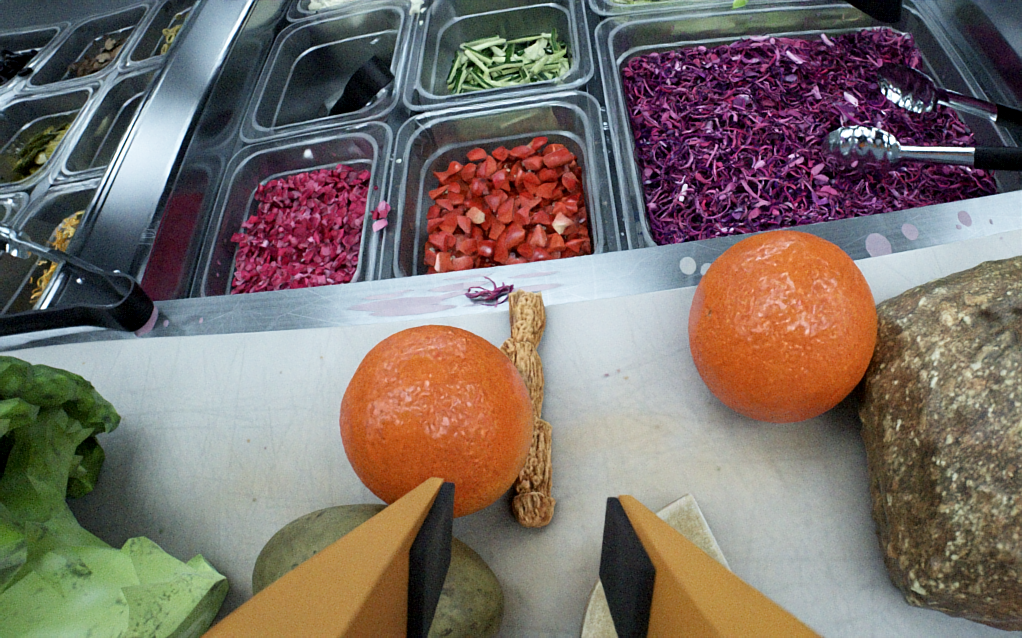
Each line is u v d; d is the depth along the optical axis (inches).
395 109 19.14
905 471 7.36
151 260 13.86
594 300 11.55
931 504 6.75
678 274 12.35
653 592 2.48
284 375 10.99
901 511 7.17
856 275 8.40
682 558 2.44
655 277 12.36
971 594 6.18
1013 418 6.40
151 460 9.90
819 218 15.74
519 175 18.28
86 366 11.28
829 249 8.59
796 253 8.40
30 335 12.57
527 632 8.00
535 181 18.07
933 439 7.09
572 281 12.47
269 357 11.25
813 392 7.90
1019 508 6.00
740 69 19.99
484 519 9.20
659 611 2.32
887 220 12.62
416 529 2.61
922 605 6.63
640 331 11.07
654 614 2.39
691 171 17.74
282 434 10.24
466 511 7.90
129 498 9.45
